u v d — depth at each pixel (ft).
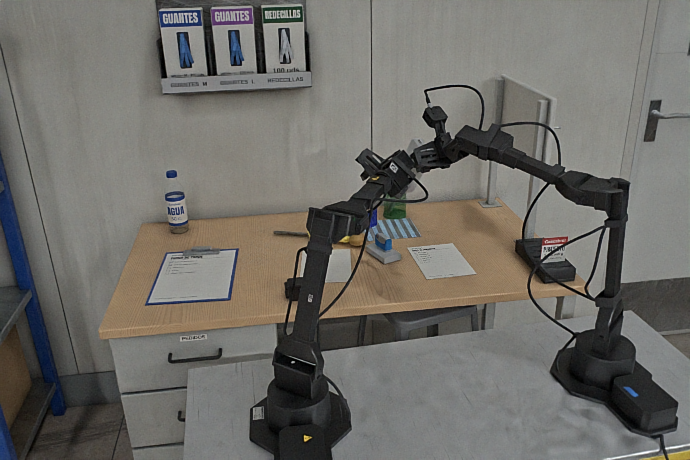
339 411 4.231
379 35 6.687
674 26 7.276
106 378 7.899
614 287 4.209
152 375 5.423
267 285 5.711
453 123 7.201
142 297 5.560
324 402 4.009
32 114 6.515
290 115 6.900
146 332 5.141
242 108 6.796
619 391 4.162
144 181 6.968
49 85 6.424
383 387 4.501
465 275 5.800
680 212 8.324
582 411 4.217
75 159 6.764
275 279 5.814
